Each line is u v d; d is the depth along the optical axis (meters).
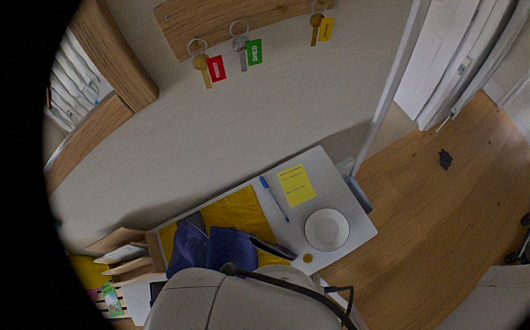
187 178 0.388
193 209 0.467
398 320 0.832
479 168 1.342
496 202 1.174
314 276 0.824
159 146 0.274
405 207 1.226
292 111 0.414
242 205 0.478
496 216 1.114
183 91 0.233
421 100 1.371
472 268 0.941
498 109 1.698
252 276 0.102
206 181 0.442
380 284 0.978
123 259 0.316
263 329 0.062
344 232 0.432
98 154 0.187
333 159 0.812
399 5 0.300
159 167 0.308
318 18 0.227
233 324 0.062
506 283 0.609
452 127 1.554
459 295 0.852
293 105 0.400
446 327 0.676
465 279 0.908
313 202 0.486
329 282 1.001
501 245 0.980
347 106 0.520
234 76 0.267
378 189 1.298
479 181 1.283
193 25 0.162
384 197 1.268
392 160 1.404
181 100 0.241
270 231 0.447
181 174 0.365
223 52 0.226
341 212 0.473
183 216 0.454
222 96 0.283
